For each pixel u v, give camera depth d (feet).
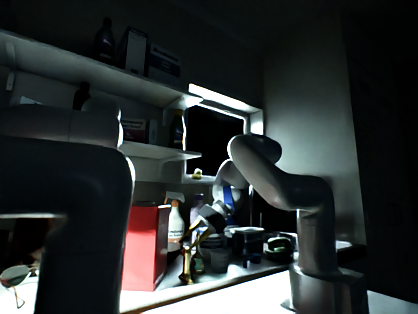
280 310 1.566
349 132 4.422
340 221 4.335
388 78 6.471
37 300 0.688
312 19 5.441
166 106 4.249
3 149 0.669
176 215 3.109
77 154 0.756
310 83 5.241
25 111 1.110
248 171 1.815
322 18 5.223
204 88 5.028
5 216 0.701
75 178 0.721
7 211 0.678
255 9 5.197
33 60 2.897
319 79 5.077
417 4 4.950
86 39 3.726
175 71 4.010
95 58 3.159
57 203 0.714
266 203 5.701
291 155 5.379
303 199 1.563
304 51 5.486
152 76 3.693
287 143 5.513
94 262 0.708
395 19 5.374
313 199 1.607
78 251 0.695
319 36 5.222
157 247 1.895
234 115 6.197
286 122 5.619
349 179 4.311
